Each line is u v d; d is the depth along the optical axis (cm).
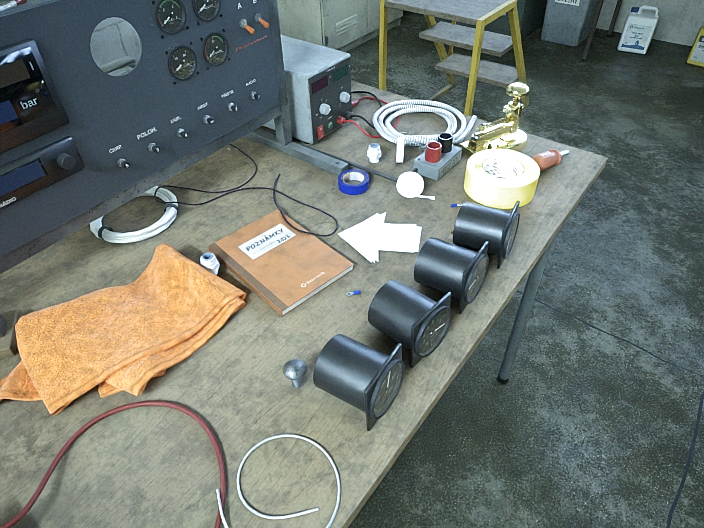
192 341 74.5
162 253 83.3
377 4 365.2
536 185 97.8
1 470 61.4
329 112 113.4
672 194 233.8
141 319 74.9
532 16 372.3
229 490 59.2
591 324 179.1
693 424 150.8
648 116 287.9
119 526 56.5
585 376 163.6
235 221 95.8
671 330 176.5
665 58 346.5
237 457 62.1
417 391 68.4
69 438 64.3
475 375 164.6
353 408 66.7
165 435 64.4
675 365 165.9
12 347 73.4
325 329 76.4
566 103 301.1
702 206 226.9
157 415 66.4
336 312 78.8
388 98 131.9
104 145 77.2
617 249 207.3
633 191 236.1
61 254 89.8
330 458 61.4
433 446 147.3
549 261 202.8
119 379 67.4
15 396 67.2
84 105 72.3
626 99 303.5
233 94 93.4
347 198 100.4
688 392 158.7
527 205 97.8
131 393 67.2
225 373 71.0
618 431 149.6
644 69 334.1
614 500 135.4
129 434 64.5
